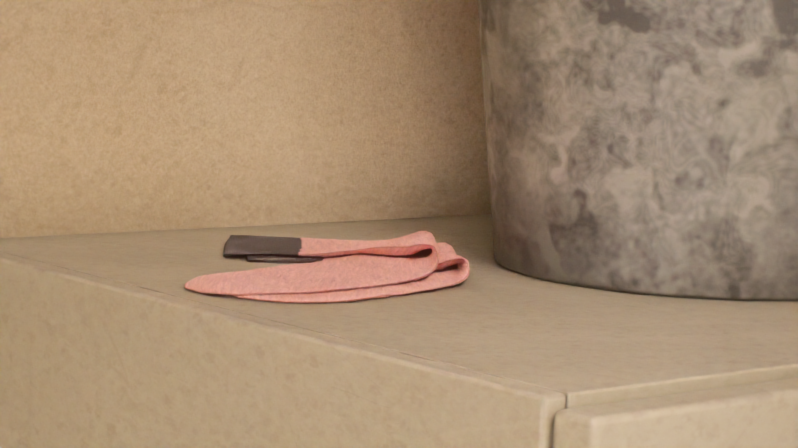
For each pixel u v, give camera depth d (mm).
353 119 1279
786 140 1015
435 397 823
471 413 809
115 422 986
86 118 1164
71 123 1158
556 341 896
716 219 1021
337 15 1263
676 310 993
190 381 941
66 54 1152
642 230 1029
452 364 835
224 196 1227
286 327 899
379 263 1060
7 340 1054
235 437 918
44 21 1141
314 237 1191
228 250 1093
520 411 789
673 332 932
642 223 1028
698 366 853
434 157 1322
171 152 1201
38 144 1147
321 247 1116
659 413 787
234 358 917
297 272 1024
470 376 811
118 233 1168
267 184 1245
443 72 1319
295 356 886
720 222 1021
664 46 1008
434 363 834
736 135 1012
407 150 1308
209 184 1219
